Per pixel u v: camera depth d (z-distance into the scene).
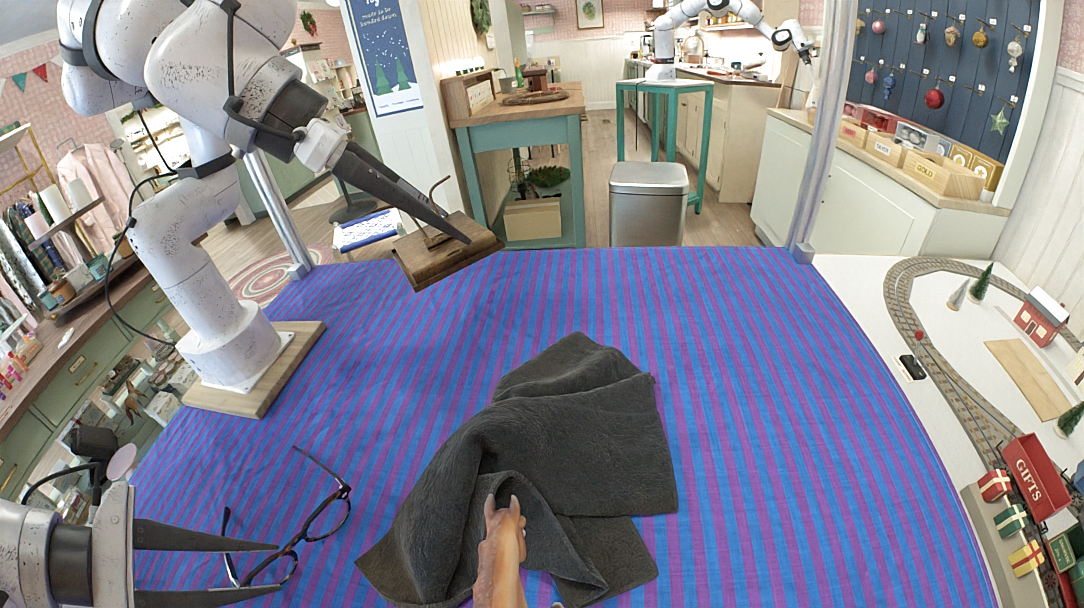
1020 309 0.518
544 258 0.647
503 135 1.583
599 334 0.480
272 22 0.179
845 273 0.774
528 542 0.269
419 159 1.756
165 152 6.053
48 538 0.110
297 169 4.190
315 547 0.294
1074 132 0.347
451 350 0.490
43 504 0.738
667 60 1.819
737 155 2.305
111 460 0.952
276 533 0.304
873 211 1.009
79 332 0.765
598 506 0.295
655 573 0.252
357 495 0.337
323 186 4.473
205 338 0.419
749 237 2.125
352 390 0.452
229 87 0.174
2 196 1.140
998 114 0.595
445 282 0.626
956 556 0.186
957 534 0.199
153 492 0.337
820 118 0.433
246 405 0.428
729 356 0.420
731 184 2.451
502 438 0.302
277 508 0.326
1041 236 0.548
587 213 2.610
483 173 2.123
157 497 0.331
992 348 0.502
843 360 0.385
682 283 0.544
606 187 2.984
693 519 0.284
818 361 0.391
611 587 0.249
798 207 0.533
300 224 3.388
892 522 0.233
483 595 0.142
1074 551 0.154
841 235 1.216
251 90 0.186
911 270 0.737
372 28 1.334
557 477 0.312
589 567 0.254
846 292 0.720
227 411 0.430
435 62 1.374
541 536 0.270
